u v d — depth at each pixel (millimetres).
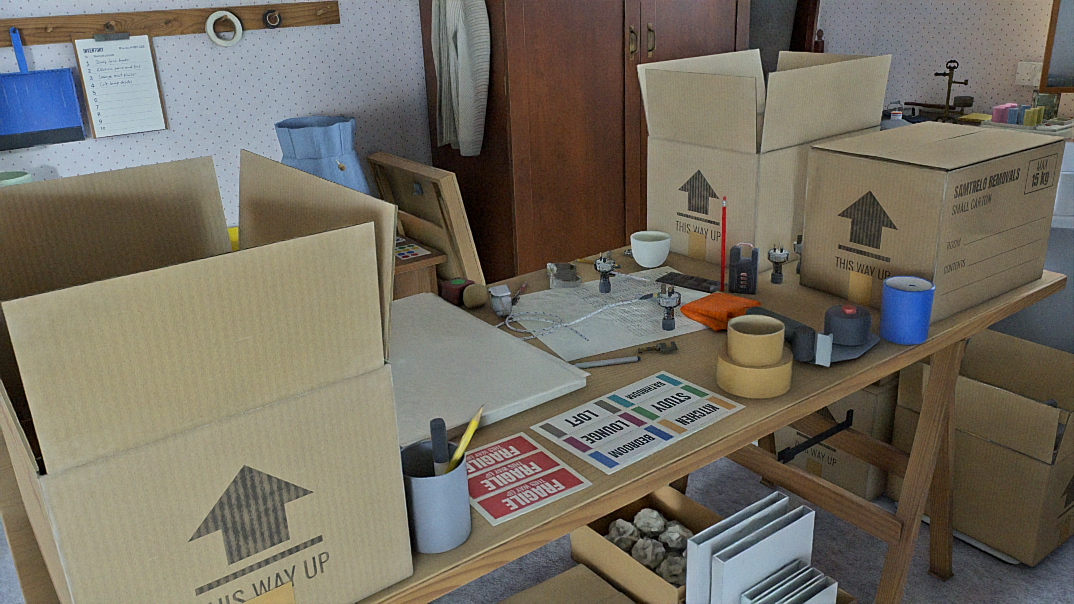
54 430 671
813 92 1739
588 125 3217
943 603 1951
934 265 1472
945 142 1605
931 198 1448
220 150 3027
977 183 1476
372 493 875
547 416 1258
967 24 3630
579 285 1767
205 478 761
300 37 3089
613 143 3313
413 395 1288
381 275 841
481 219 3314
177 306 697
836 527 2225
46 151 2713
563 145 3172
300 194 979
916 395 2146
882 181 1517
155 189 1084
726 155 1761
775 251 1718
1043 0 3377
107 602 736
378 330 826
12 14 2568
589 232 3360
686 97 1794
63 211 1026
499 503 1054
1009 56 3527
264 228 1073
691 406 1266
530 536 1005
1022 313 2377
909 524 1736
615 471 1113
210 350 728
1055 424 1883
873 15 3957
